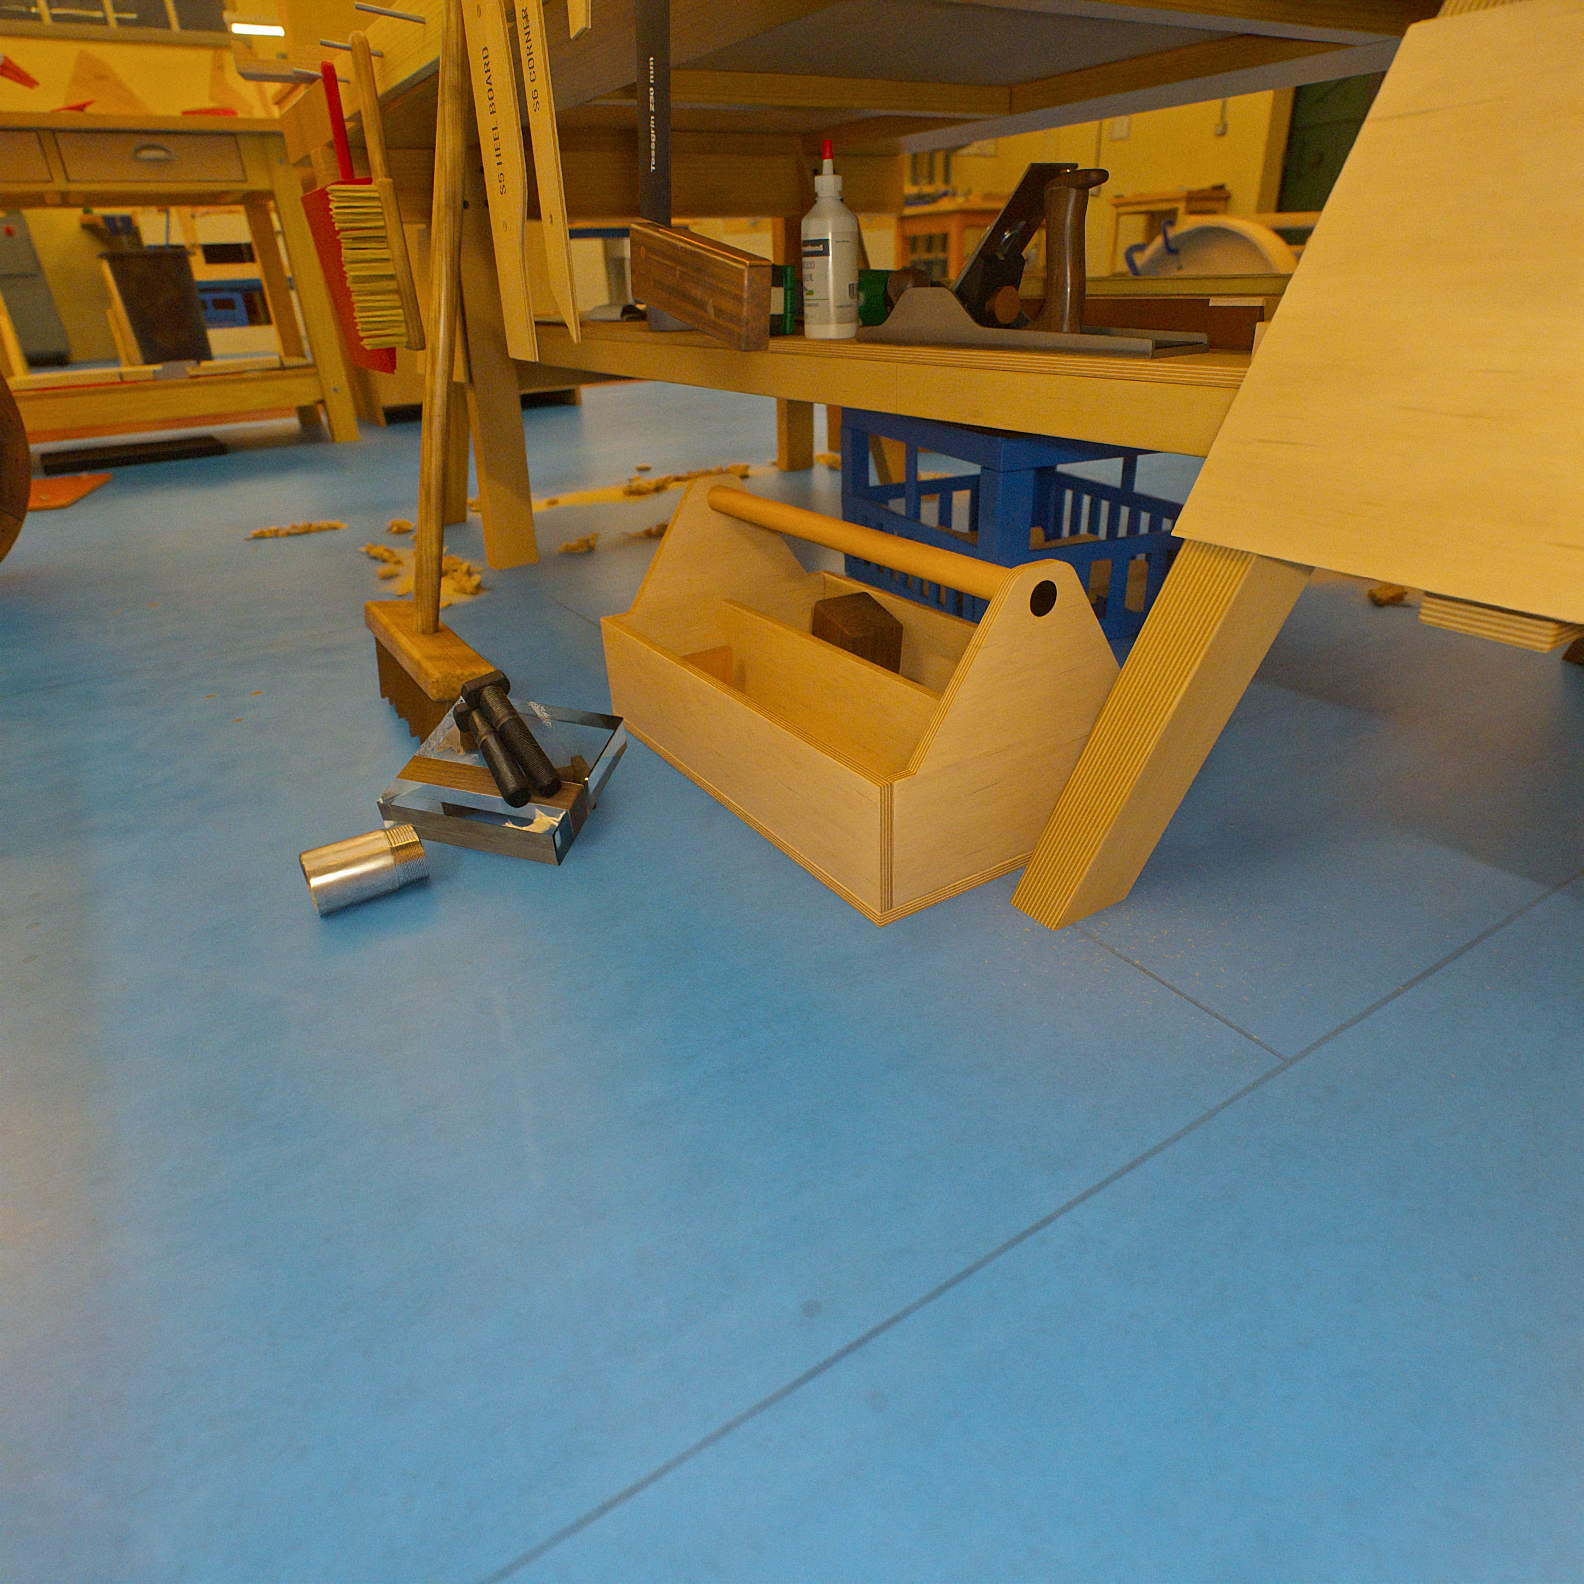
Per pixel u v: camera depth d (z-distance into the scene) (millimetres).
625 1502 380
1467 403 423
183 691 1177
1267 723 976
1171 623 574
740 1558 362
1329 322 465
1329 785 859
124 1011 654
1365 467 461
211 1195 518
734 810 853
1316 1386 408
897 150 1826
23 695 1187
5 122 2343
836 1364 425
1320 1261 458
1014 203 786
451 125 852
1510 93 395
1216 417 661
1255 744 936
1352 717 980
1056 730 724
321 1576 363
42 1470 399
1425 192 424
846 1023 615
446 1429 407
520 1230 491
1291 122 8851
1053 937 684
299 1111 568
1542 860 743
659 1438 401
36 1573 367
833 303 1017
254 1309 459
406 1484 389
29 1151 550
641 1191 509
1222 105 8972
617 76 1025
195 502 2240
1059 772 744
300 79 1435
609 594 1462
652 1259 474
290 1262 480
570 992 653
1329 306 464
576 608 1407
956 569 715
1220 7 876
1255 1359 419
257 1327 451
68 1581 365
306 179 3178
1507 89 395
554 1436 403
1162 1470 383
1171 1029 599
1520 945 656
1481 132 404
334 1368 432
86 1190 524
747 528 1035
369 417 3393
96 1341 448
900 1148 527
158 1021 644
